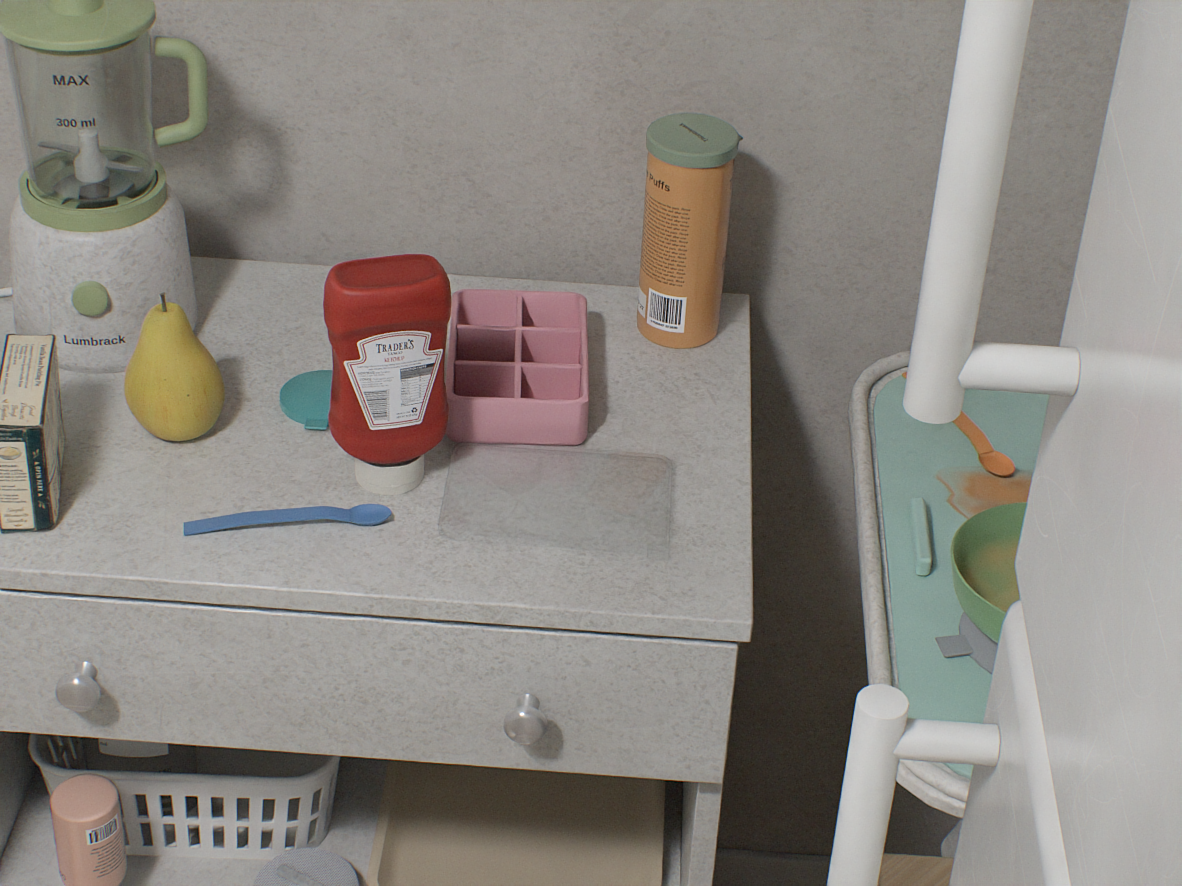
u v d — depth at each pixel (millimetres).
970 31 692
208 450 1494
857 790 885
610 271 1736
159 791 1635
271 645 1405
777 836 2096
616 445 1522
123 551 1397
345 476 1476
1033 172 1663
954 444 1486
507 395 1547
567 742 1440
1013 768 838
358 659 1407
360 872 1683
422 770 1775
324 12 1619
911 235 1701
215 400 1485
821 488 1850
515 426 1504
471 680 1412
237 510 1439
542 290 1693
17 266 1541
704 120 1575
